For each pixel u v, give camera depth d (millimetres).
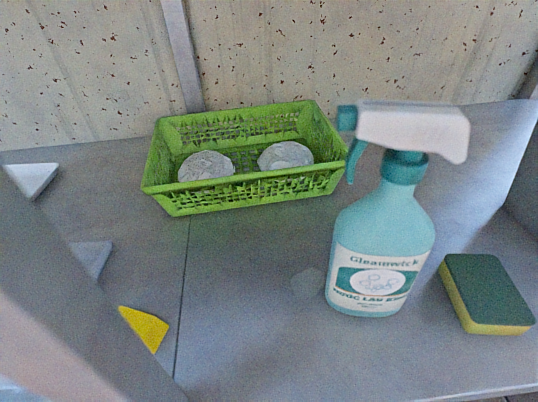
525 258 420
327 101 764
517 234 451
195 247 468
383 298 333
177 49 613
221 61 674
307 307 384
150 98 714
